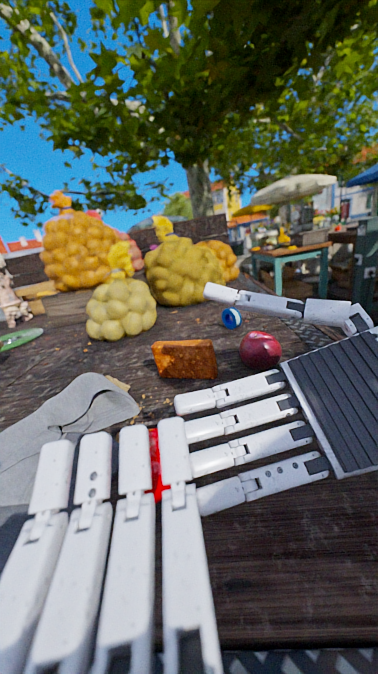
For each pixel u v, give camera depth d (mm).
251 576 143
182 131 2615
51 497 100
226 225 1434
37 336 785
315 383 150
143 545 84
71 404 297
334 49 1791
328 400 144
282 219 3716
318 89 4977
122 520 91
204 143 3213
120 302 567
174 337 548
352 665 109
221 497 134
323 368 153
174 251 761
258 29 1635
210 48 1624
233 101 2264
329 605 126
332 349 154
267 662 114
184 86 2063
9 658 65
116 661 64
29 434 302
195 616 67
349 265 2975
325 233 2232
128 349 532
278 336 449
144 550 82
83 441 113
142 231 1461
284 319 522
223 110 2540
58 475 105
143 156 3439
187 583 73
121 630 66
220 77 1910
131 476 103
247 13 1317
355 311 167
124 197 5761
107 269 812
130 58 1712
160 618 134
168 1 1299
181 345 341
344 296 2353
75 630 68
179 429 114
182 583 73
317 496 177
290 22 1519
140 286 620
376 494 171
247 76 2026
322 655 113
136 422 295
